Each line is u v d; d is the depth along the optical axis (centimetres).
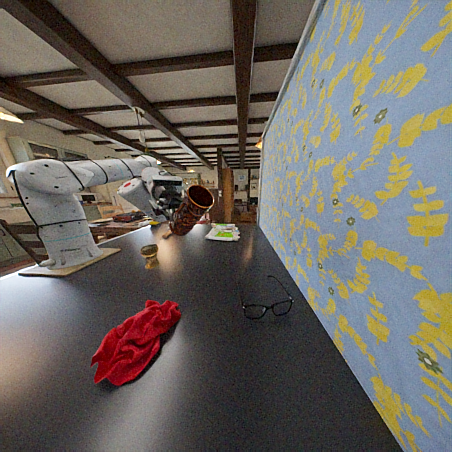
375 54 16.6
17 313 29.2
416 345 12.5
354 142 19.5
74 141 282.3
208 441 14.0
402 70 13.8
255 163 546.8
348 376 18.9
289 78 43.9
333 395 17.1
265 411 15.9
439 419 11.0
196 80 148.9
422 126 12.3
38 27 87.9
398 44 14.2
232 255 56.3
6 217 173.4
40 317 28.2
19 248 186.2
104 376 18.5
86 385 18.1
